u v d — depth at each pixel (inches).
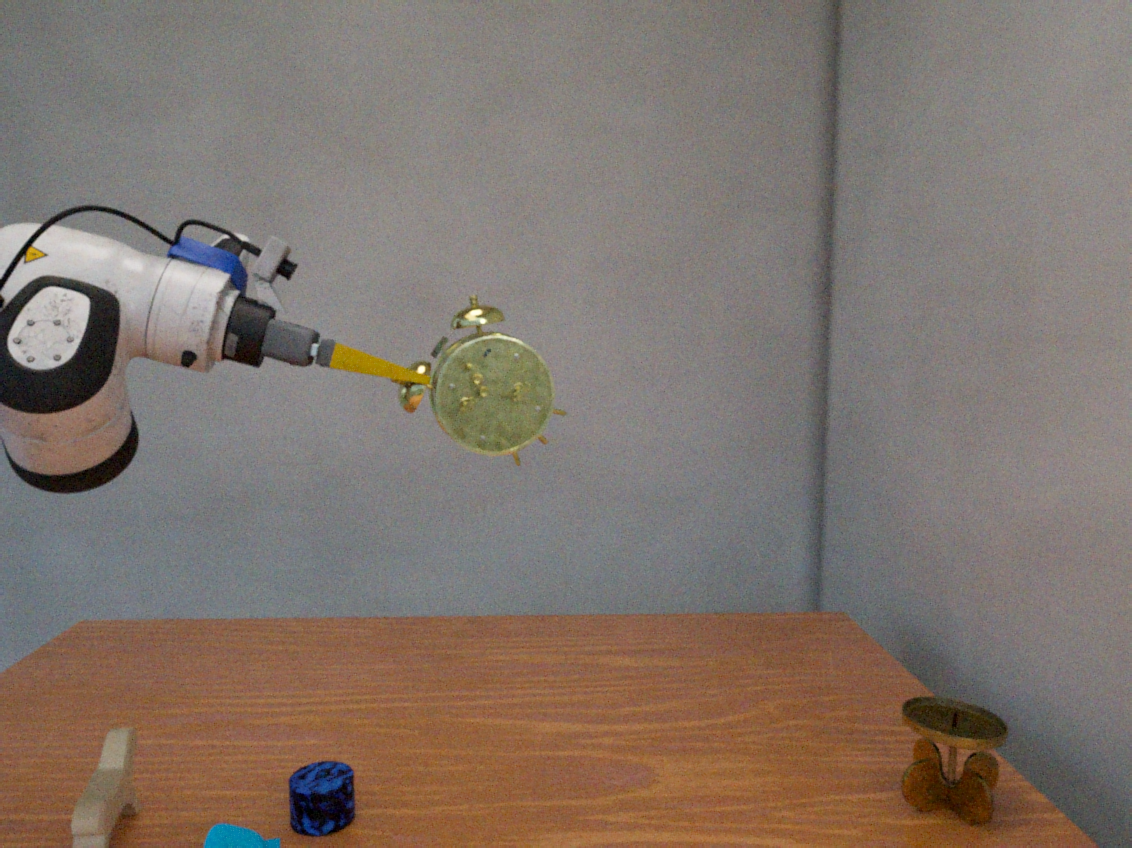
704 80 69.58
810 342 72.34
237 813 34.37
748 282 71.56
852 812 34.41
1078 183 39.33
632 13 68.77
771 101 69.97
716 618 57.19
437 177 69.62
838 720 42.42
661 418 72.58
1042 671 42.27
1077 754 39.61
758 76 69.71
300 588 73.02
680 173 70.34
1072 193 39.76
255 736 40.81
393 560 73.06
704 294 71.53
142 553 72.16
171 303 26.71
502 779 36.93
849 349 67.29
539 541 73.37
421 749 39.55
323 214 69.60
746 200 70.79
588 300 71.22
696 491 73.41
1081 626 39.27
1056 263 40.99
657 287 71.32
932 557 53.68
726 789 36.12
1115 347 36.91
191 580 72.58
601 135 69.75
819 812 34.41
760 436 73.08
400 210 69.80
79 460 26.90
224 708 43.80
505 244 70.44
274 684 46.72
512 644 52.55
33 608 72.33
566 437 72.45
